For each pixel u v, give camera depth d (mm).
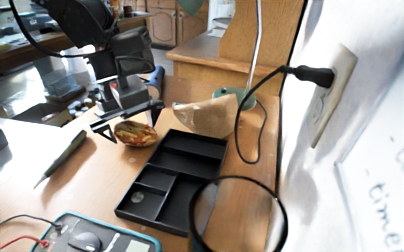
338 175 146
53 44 1207
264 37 663
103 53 333
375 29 151
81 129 443
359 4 192
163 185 339
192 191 335
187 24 3099
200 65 755
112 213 293
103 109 351
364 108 147
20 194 297
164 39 3346
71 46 1339
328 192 174
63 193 310
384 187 97
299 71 220
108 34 304
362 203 113
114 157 384
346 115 176
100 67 339
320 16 366
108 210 296
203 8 2898
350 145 140
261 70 681
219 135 451
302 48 499
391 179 94
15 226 256
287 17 609
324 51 292
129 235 239
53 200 298
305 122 313
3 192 295
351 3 215
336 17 264
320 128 224
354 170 131
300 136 323
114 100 357
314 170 223
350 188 130
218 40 973
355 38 189
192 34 3169
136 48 323
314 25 407
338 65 207
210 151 417
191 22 3065
